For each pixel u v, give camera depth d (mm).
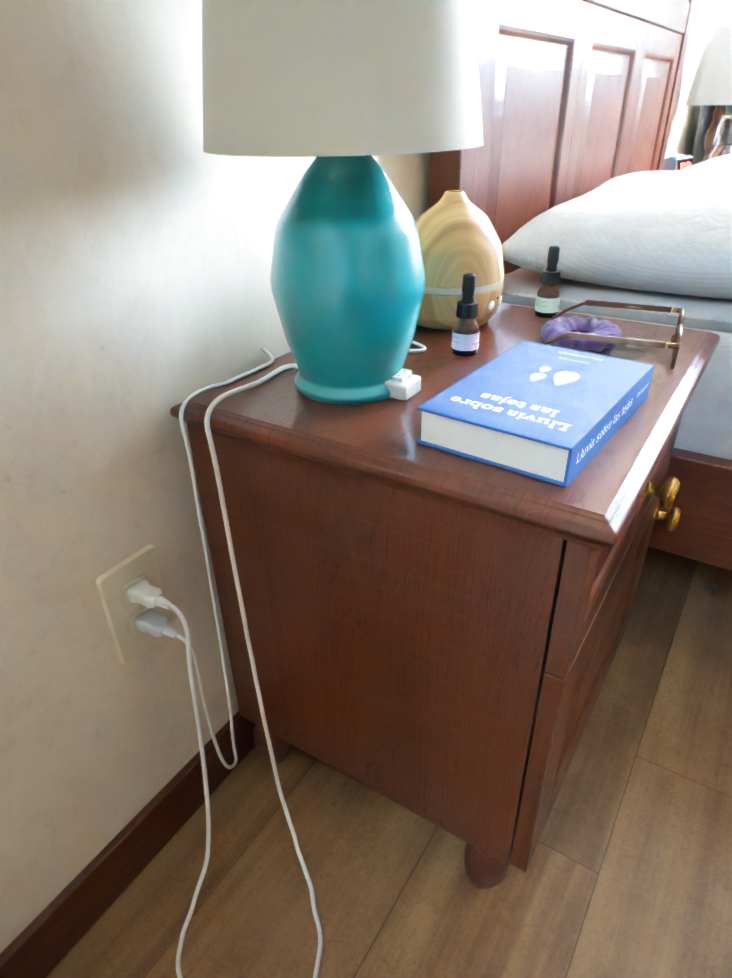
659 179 1074
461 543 518
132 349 579
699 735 930
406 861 784
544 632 514
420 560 551
